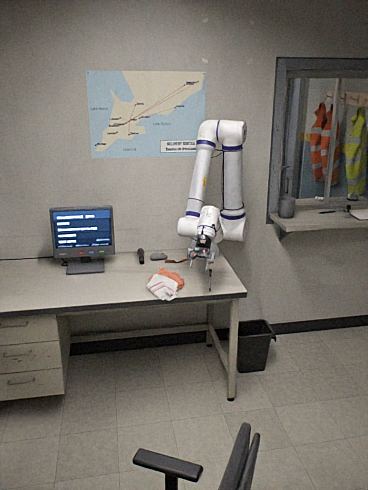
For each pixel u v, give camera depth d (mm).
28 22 2461
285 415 2615
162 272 2540
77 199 2820
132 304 2346
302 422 2562
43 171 2727
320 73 2878
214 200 2990
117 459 2309
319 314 3448
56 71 2565
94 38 2546
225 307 3272
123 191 2857
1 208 2752
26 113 2606
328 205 3221
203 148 2528
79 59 2567
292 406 2687
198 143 2543
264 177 3004
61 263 2797
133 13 2542
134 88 2669
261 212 3082
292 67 2795
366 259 3366
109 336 3091
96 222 2657
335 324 3501
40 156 2696
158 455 1491
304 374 2976
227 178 2632
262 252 3183
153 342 3248
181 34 2624
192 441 2425
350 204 3251
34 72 2545
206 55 2687
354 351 3229
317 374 2977
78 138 2704
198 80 2723
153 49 2622
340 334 3441
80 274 2646
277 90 2821
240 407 2676
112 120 2704
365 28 2811
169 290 2391
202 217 2323
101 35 2548
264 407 2677
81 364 3065
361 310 3511
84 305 2298
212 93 2765
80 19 2503
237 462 1088
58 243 2655
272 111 2870
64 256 2688
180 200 2947
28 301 2327
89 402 2709
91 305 2304
